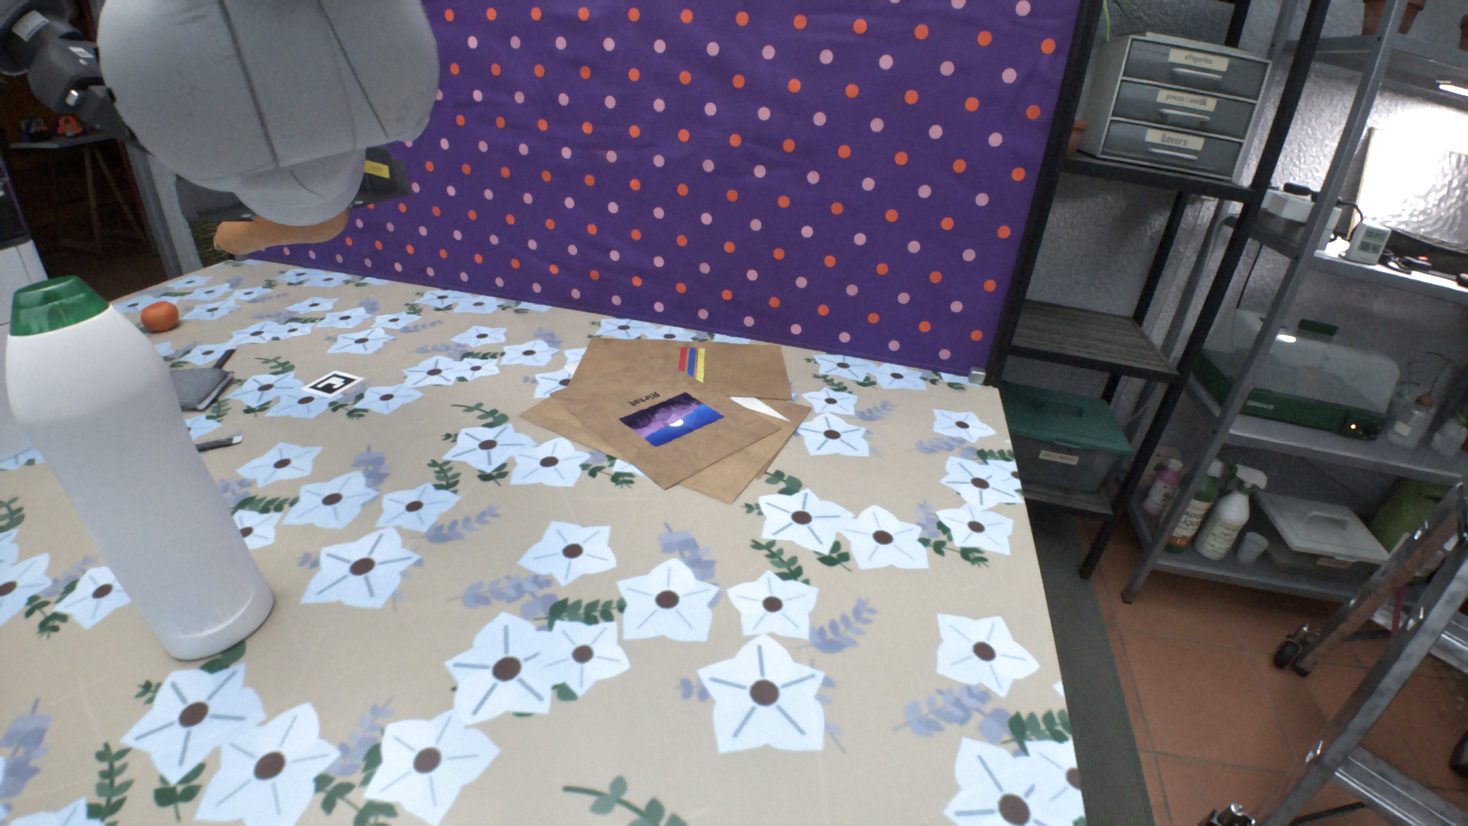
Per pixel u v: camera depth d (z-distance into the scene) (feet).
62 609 1.167
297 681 1.134
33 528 1.366
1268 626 4.286
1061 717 1.197
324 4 0.518
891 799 1.040
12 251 1.503
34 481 1.529
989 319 2.488
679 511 1.725
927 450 2.093
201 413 1.955
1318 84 3.622
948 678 1.280
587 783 1.031
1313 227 2.974
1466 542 2.098
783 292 2.675
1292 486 5.042
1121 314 4.803
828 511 1.769
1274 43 3.480
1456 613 2.166
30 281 1.575
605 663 1.263
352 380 2.242
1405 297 4.042
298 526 1.530
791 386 2.446
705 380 2.417
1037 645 1.368
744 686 1.239
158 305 2.482
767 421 2.164
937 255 2.420
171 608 1.053
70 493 0.885
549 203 2.761
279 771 0.966
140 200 10.049
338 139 0.608
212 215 1.066
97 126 1.152
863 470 1.964
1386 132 3.581
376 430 1.962
